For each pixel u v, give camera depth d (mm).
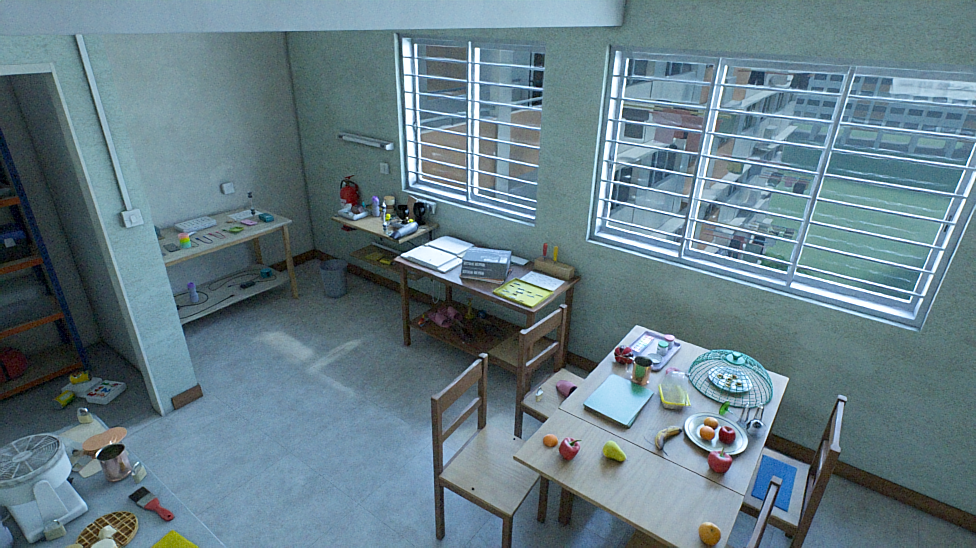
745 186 2874
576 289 3709
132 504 1908
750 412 2404
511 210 3930
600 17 2689
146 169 4039
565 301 3689
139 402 3491
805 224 2760
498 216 3910
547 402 2892
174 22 1165
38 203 3566
